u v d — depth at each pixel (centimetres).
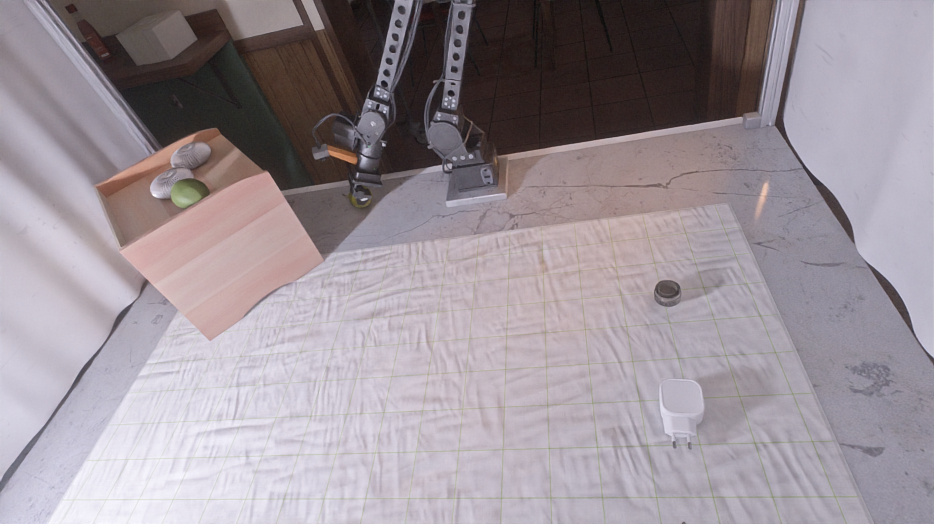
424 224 117.1
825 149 93.1
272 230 104.9
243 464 83.4
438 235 113.1
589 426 73.8
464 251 107.1
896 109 71.4
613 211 104.8
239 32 188.2
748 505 62.0
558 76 325.4
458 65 100.1
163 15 176.5
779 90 105.9
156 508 81.5
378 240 117.0
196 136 119.3
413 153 301.5
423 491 72.9
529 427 75.9
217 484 81.9
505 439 75.5
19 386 97.7
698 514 62.6
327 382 91.2
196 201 95.6
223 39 184.6
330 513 74.0
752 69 176.8
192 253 96.4
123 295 121.4
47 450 96.1
